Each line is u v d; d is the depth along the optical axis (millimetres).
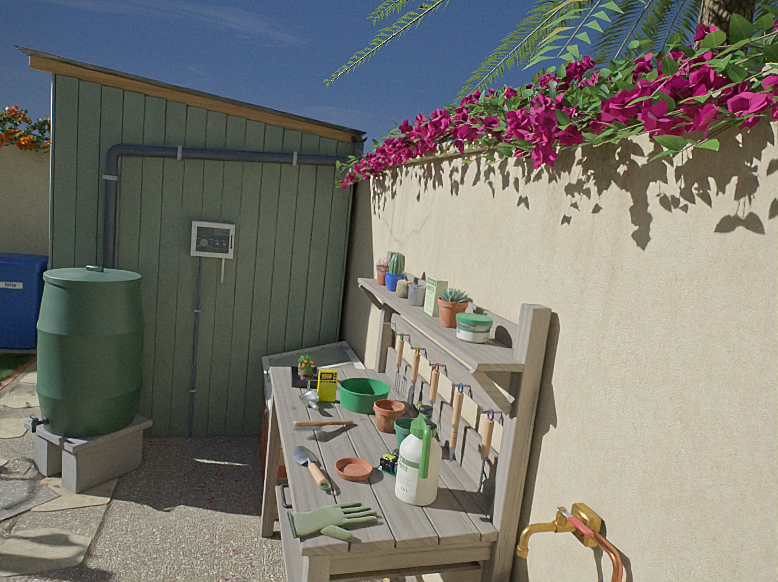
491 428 1525
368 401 2124
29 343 5052
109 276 2881
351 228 3881
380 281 2471
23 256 5029
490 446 1542
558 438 1326
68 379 2780
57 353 2762
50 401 2809
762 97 724
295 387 2350
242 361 3661
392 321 2633
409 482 1501
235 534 2679
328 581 1318
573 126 1110
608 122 974
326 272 3718
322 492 1523
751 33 668
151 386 3525
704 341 938
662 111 859
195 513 2815
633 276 1114
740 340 872
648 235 1081
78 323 2751
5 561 2314
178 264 3445
